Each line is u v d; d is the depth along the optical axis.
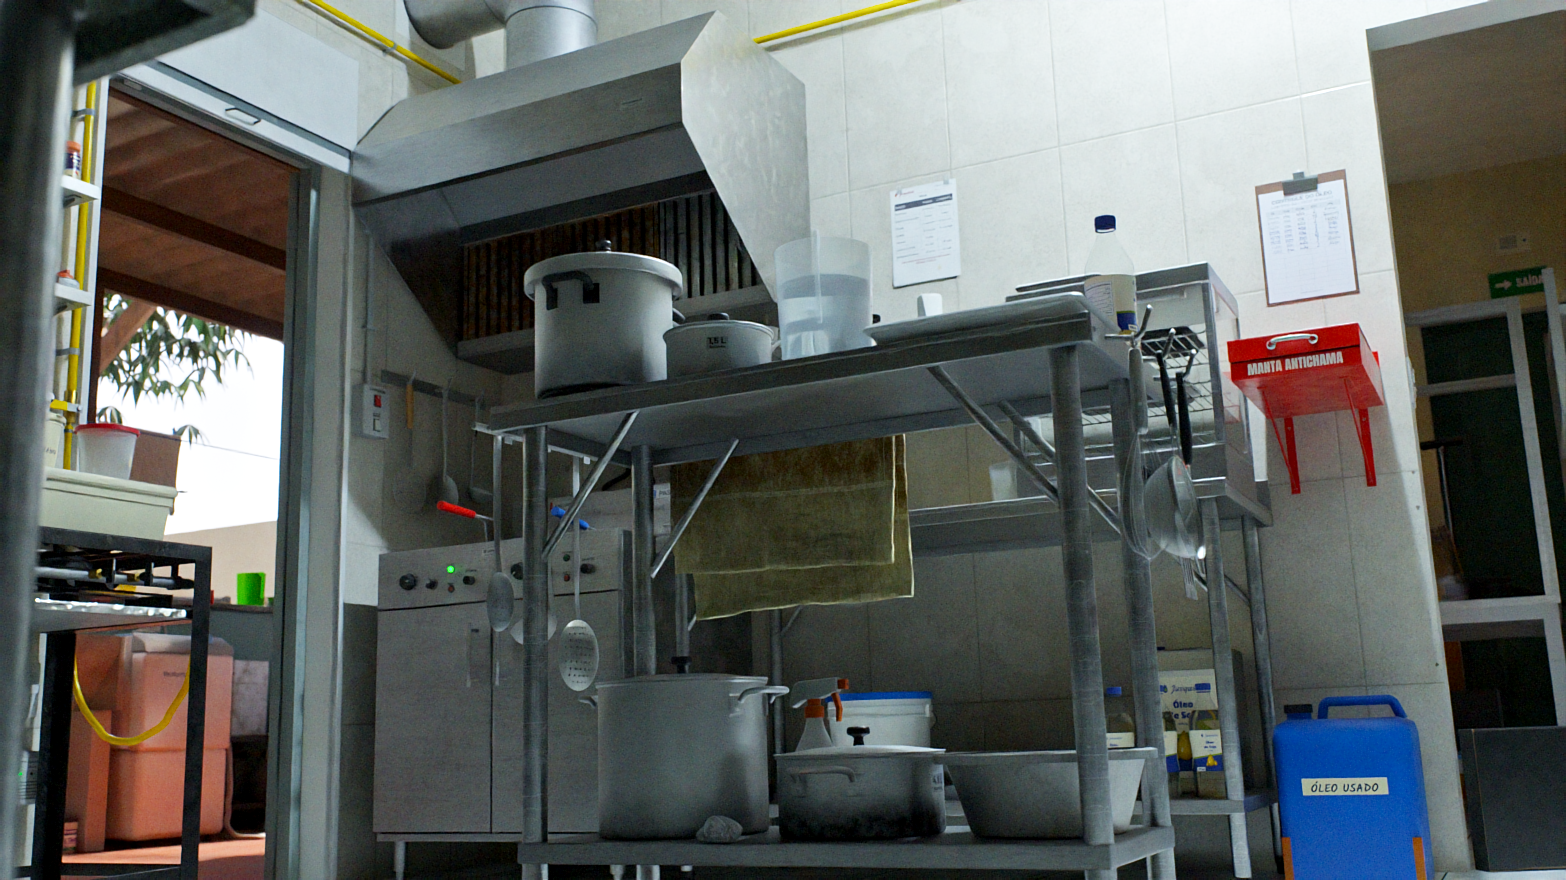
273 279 7.324
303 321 4.301
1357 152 3.777
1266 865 3.596
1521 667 6.398
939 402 2.303
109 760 6.135
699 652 4.035
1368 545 3.609
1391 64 5.592
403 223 4.544
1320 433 3.705
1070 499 1.865
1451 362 6.723
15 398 0.761
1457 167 6.668
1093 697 1.814
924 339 1.961
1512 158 6.582
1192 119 3.993
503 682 3.830
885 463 2.433
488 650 3.869
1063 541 1.865
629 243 4.481
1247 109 3.927
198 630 3.072
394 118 4.474
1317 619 3.635
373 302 4.428
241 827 7.172
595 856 2.099
